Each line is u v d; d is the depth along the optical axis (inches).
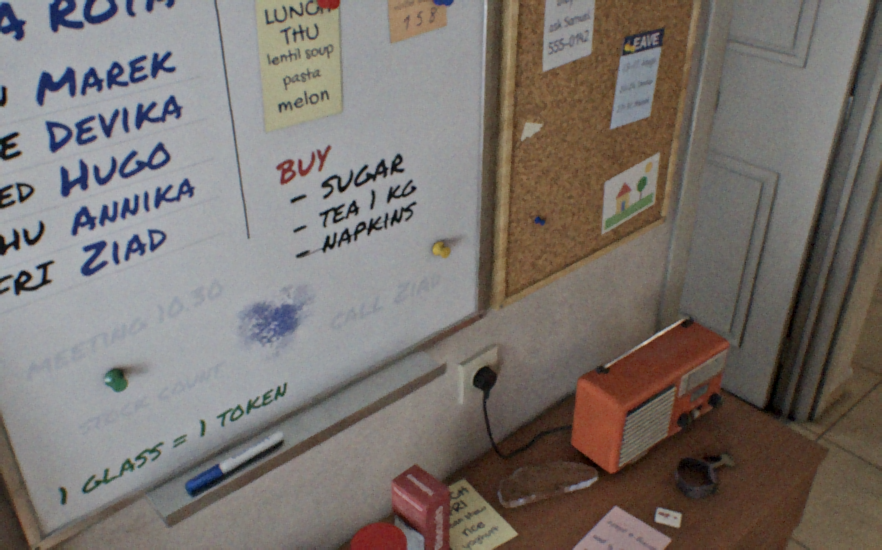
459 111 45.32
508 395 60.95
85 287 35.00
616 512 55.97
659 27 54.10
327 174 41.07
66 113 31.65
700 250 111.93
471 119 46.18
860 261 99.66
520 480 57.65
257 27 35.38
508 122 47.86
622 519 55.47
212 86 35.16
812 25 90.69
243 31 35.10
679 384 58.71
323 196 41.46
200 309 39.29
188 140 35.43
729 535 54.37
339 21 38.01
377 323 47.76
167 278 37.44
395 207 45.03
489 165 49.54
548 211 54.13
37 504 37.67
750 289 108.41
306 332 44.38
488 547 53.61
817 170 96.39
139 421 39.55
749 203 104.07
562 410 64.51
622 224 60.68
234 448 43.74
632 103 55.40
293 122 38.48
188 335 39.44
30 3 29.34
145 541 43.54
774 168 100.14
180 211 36.53
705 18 58.31
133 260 35.97
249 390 43.36
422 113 43.60
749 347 112.09
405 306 48.76
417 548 50.26
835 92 91.71
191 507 40.31
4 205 31.50
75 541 40.58
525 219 52.86
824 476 104.34
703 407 62.78
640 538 54.15
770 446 61.14
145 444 40.32
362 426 51.42
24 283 33.21
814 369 108.02
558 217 55.12
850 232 97.94
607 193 57.77
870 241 98.58
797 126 96.21
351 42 38.90
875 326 130.63
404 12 40.16
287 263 41.65
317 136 39.76
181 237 37.08
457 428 58.32
